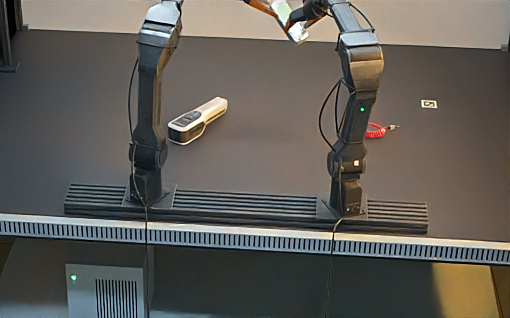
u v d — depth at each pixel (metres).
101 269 3.345
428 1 3.582
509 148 3.129
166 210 2.814
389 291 3.651
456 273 3.731
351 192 2.739
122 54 3.622
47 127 3.230
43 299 3.618
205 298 3.622
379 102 3.352
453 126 3.232
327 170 3.034
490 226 2.814
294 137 3.181
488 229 2.803
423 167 3.047
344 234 2.791
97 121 3.258
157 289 3.661
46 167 3.049
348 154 2.696
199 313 3.558
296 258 3.801
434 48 3.656
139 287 3.370
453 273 3.731
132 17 3.721
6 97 3.381
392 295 3.633
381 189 2.956
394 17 3.625
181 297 3.626
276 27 3.688
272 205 2.836
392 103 3.347
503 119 3.266
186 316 3.546
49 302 3.605
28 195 2.934
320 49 3.650
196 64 3.562
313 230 2.802
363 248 2.782
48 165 3.057
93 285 3.384
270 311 3.566
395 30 3.652
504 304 3.988
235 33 3.716
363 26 3.655
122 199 2.866
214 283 3.687
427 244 2.756
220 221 2.829
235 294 3.639
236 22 3.693
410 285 3.677
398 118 3.271
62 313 3.559
